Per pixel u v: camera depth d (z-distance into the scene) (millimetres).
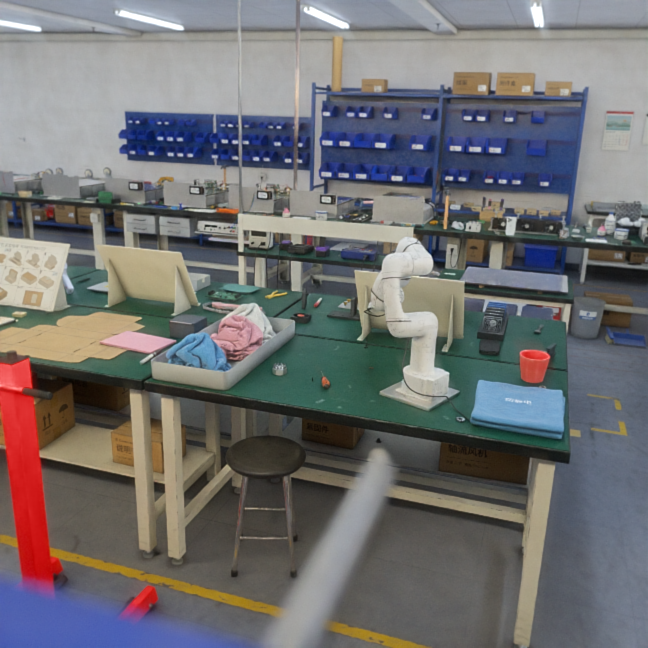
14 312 3085
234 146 8924
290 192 6116
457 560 2688
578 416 4042
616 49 7259
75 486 3128
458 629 2324
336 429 3147
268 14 7015
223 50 8640
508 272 4205
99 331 2849
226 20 7573
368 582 2545
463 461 2935
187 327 2770
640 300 6761
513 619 2379
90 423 3758
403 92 8078
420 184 7954
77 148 9719
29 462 1980
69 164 9835
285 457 2495
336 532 272
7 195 6933
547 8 6111
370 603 2435
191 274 3702
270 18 7305
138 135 9083
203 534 2803
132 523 2862
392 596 2474
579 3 5805
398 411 2171
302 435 3222
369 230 4173
